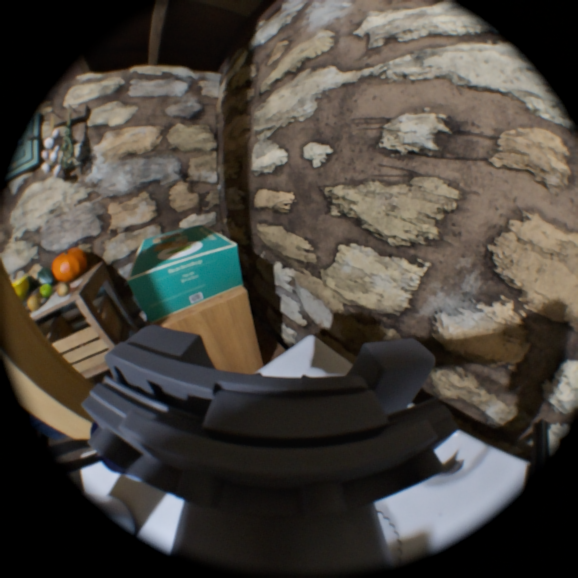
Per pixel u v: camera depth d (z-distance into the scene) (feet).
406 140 0.676
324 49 0.620
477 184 0.507
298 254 1.779
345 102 0.822
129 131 1.271
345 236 1.326
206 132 2.278
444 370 0.896
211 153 2.602
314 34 0.531
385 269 1.101
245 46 1.054
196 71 1.385
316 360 0.956
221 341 1.368
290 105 1.103
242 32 0.861
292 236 1.776
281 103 1.160
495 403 0.501
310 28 0.514
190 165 2.452
